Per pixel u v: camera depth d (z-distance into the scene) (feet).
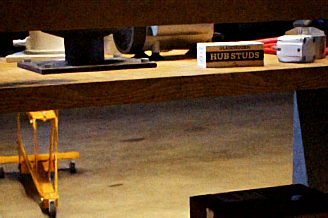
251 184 13.735
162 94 5.042
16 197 13.231
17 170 15.309
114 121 21.015
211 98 25.167
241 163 15.449
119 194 13.264
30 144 18.000
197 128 19.603
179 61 6.124
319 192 7.276
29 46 6.569
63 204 12.711
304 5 5.353
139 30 6.168
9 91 4.638
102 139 18.410
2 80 5.018
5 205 12.736
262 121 20.428
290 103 23.603
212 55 5.493
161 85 5.024
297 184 7.597
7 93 4.636
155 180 14.205
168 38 6.341
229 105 23.494
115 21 4.839
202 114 21.865
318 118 7.862
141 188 13.640
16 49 51.813
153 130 19.468
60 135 19.081
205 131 19.147
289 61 5.752
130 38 6.225
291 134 18.462
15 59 6.396
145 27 6.186
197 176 14.437
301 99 8.096
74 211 12.279
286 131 18.876
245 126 19.725
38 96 4.716
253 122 20.305
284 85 5.396
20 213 12.240
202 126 19.881
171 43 6.399
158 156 16.313
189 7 5.016
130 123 20.622
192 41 6.478
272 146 17.079
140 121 20.910
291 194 7.229
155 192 13.340
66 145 17.772
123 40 6.346
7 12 4.562
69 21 4.723
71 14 4.718
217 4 5.090
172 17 4.985
